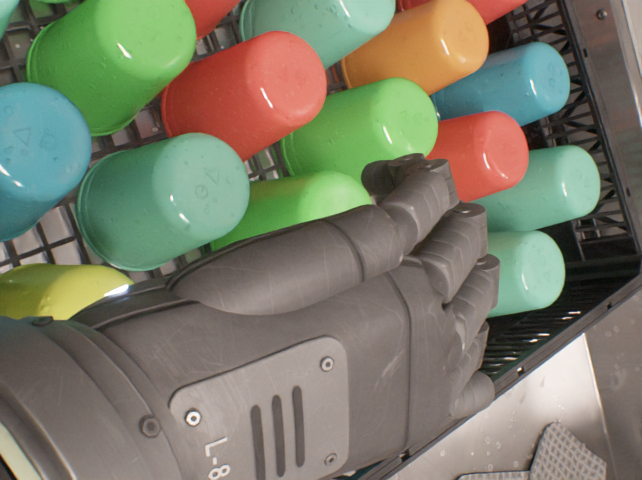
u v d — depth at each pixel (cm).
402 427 18.1
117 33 36.6
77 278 34.2
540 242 53.6
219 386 14.8
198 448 14.6
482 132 51.6
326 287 16.4
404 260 17.7
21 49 43.7
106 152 45.2
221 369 15.0
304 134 51.0
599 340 70.4
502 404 63.9
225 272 15.8
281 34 42.6
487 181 52.2
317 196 42.5
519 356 51.5
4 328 13.2
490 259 22.5
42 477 11.6
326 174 43.5
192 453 14.6
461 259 19.4
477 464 61.3
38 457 11.7
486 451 62.1
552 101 56.5
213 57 45.2
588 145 66.9
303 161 51.5
